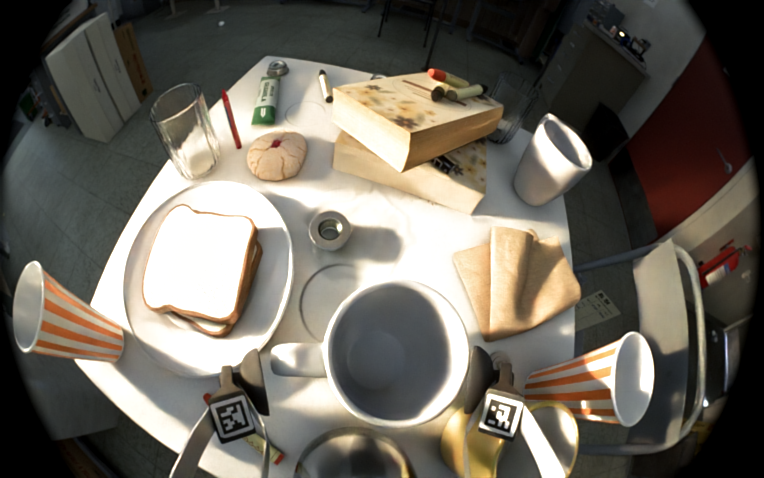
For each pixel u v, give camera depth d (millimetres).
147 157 1137
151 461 535
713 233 653
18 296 68
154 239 212
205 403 183
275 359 138
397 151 225
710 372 982
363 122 241
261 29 1935
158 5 2494
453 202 313
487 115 273
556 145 316
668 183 1075
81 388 413
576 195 1498
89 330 131
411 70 1806
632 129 1468
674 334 276
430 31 2310
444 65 1944
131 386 167
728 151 504
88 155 1074
